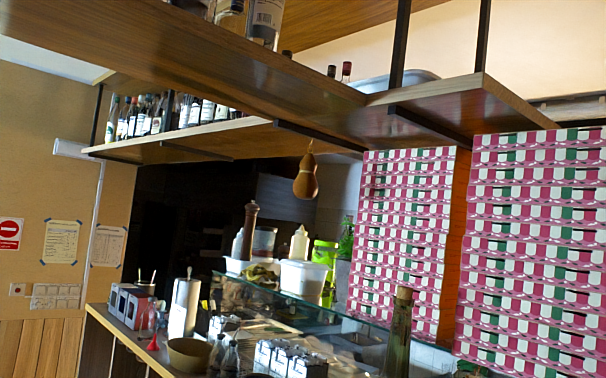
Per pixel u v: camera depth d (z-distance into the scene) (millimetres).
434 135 1164
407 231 1232
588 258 812
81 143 2994
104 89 2948
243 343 1503
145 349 1598
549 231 872
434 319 1135
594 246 809
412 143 1295
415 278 1193
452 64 1919
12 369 2798
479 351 945
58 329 2962
